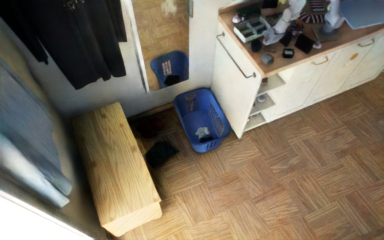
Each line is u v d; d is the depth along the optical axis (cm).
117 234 199.2
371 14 193.3
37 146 112.2
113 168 184.9
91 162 187.3
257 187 225.9
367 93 273.0
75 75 179.8
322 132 251.5
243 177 230.3
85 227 151.1
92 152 191.1
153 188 177.5
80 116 206.2
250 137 249.7
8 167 85.6
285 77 199.2
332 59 199.5
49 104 192.7
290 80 198.5
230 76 217.5
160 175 231.8
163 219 213.5
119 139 196.1
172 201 220.5
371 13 193.8
